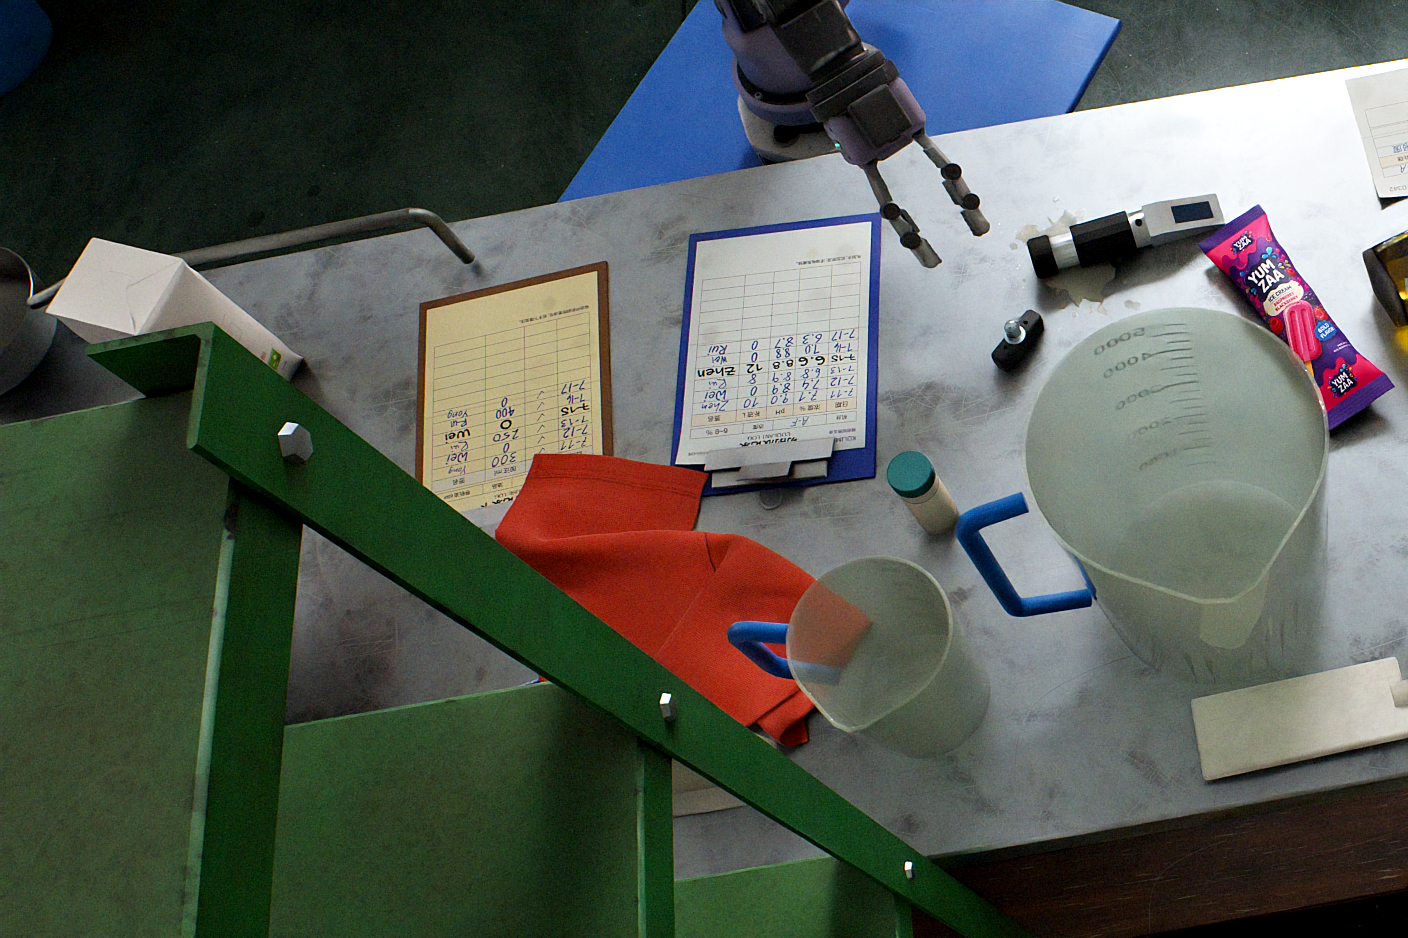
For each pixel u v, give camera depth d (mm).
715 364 1245
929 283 1276
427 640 1158
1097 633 1151
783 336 1254
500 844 581
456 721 601
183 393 388
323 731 600
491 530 1176
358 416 1238
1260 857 1731
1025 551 1179
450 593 467
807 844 1092
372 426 1234
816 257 1284
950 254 1287
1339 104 1340
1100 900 1715
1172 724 1123
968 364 1245
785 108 1387
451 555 472
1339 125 1331
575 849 580
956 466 1208
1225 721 1109
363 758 595
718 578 1142
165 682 356
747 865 1086
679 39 1549
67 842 340
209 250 1212
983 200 1308
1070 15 1548
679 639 1132
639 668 599
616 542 1171
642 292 1279
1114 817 1096
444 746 597
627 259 1293
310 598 1174
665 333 1262
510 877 576
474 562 485
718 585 1142
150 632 361
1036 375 1239
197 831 342
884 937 898
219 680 358
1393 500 1190
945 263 1283
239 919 350
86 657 359
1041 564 1174
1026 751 1116
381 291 1286
